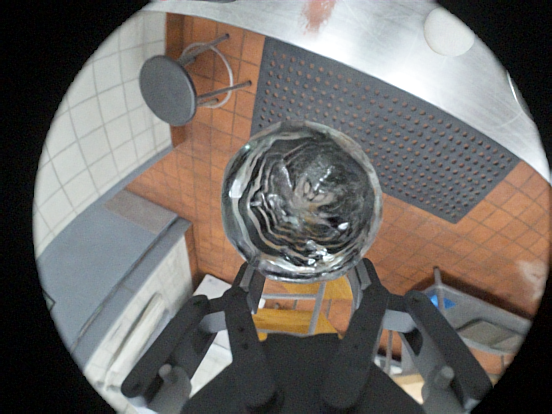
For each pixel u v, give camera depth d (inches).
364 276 4.94
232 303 4.43
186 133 62.86
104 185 42.87
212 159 66.72
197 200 82.30
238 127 56.86
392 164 51.03
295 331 42.38
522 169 41.66
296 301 69.75
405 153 48.36
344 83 42.67
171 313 110.75
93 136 35.67
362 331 3.50
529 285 61.59
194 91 34.12
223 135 59.81
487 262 61.47
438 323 3.55
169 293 98.95
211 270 119.79
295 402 2.70
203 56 46.66
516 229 51.32
